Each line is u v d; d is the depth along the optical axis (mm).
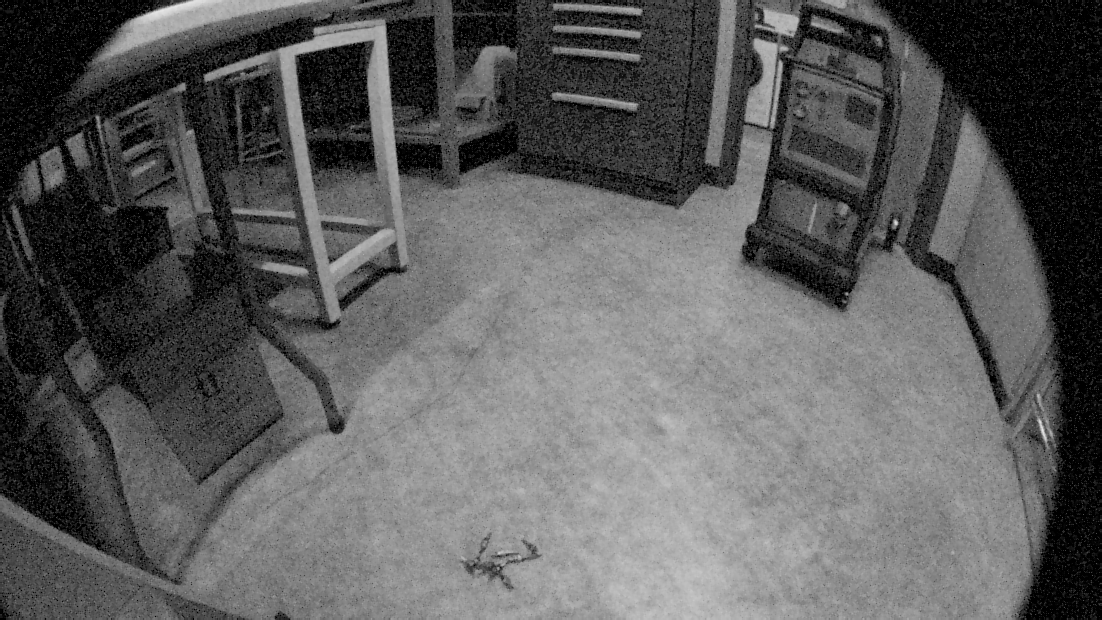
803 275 1323
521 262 1307
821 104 902
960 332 1166
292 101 718
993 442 806
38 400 954
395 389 949
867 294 1275
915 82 1356
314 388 955
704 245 1421
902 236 1625
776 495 754
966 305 1277
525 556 688
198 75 364
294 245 1463
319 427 878
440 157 2116
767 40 2705
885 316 1186
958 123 999
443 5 1228
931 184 1304
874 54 693
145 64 288
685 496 763
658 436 856
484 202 1643
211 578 643
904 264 1506
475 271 1273
